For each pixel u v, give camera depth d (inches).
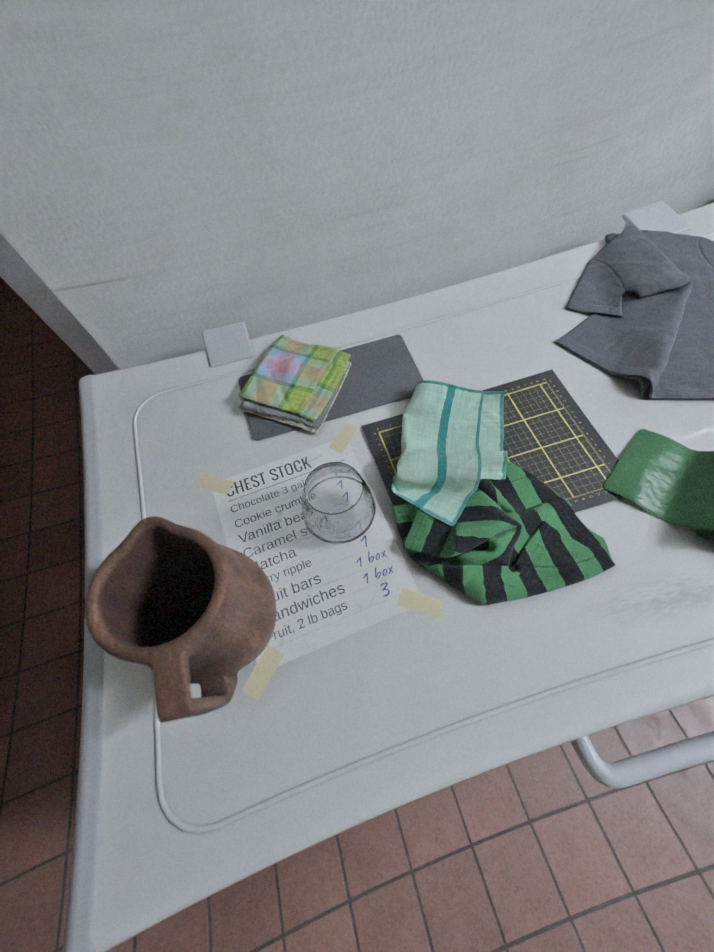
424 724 17.63
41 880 43.68
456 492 21.41
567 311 27.81
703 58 27.09
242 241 26.27
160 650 12.90
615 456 22.72
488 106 24.77
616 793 44.22
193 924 41.58
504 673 18.35
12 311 79.32
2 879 43.99
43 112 20.01
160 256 25.69
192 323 29.84
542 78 24.68
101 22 18.55
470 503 20.93
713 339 25.79
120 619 14.53
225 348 27.52
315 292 30.65
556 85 25.20
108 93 19.99
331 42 20.71
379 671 18.55
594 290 28.23
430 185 27.07
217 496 22.77
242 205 24.70
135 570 15.12
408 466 21.30
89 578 21.07
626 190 32.31
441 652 18.79
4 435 67.18
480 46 22.65
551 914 40.85
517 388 25.06
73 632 53.33
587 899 41.21
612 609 19.38
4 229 22.92
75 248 24.28
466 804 44.05
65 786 46.58
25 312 79.17
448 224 29.59
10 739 48.79
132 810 16.96
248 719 18.00
